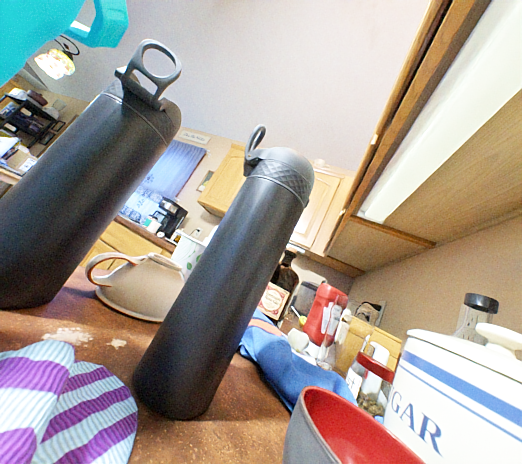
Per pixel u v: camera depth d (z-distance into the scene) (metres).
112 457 0.086
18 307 0.143
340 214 0.767
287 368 0.215
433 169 0.352
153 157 0.194
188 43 1.917
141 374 0.131
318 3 1.284
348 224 0.809
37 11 0.089
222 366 0.140
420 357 0.165
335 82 1.543
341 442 0.133
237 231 0.151
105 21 0.111
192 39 1.869
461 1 0.200
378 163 0.435
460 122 0.268
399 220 0.614
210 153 2.521
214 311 0.135
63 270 0.161
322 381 0.211
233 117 2.277
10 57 0.090
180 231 1.872
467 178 0.382
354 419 0.139
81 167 0.152
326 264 1.654
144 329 0.202
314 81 1.610
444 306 0.488
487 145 0.316
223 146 2.518
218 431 0.131
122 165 0.169
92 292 0.220
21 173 2.095
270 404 0.188
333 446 0.132
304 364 0.271
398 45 1.239
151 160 0.194
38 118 3.879
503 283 0.364
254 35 1.591
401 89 0.311
